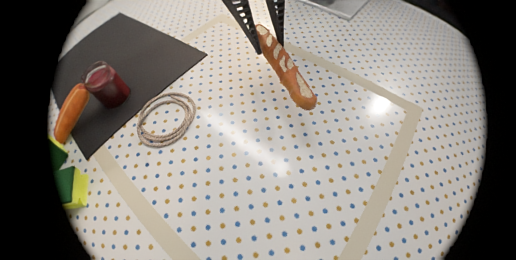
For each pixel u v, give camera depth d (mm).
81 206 280
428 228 265
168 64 452
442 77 435
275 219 282
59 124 322
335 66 447
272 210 288
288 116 376
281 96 402
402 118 371
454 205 279
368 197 295
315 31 521
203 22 552
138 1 659
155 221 278
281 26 363
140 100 396
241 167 324
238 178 314
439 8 2439
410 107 385
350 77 429
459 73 446
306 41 497
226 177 315
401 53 478
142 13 604
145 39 512
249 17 333
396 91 408
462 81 431
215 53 475
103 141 345
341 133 355
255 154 335
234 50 480
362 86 415
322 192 301
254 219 282
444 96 403
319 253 257
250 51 477
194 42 501
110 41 519
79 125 365
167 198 297
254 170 321
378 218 278
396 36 518
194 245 263
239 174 317
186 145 345
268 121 370
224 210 289
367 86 415
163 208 289
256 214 285
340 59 461
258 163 327
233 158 332
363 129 359
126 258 248
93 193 297
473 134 349
